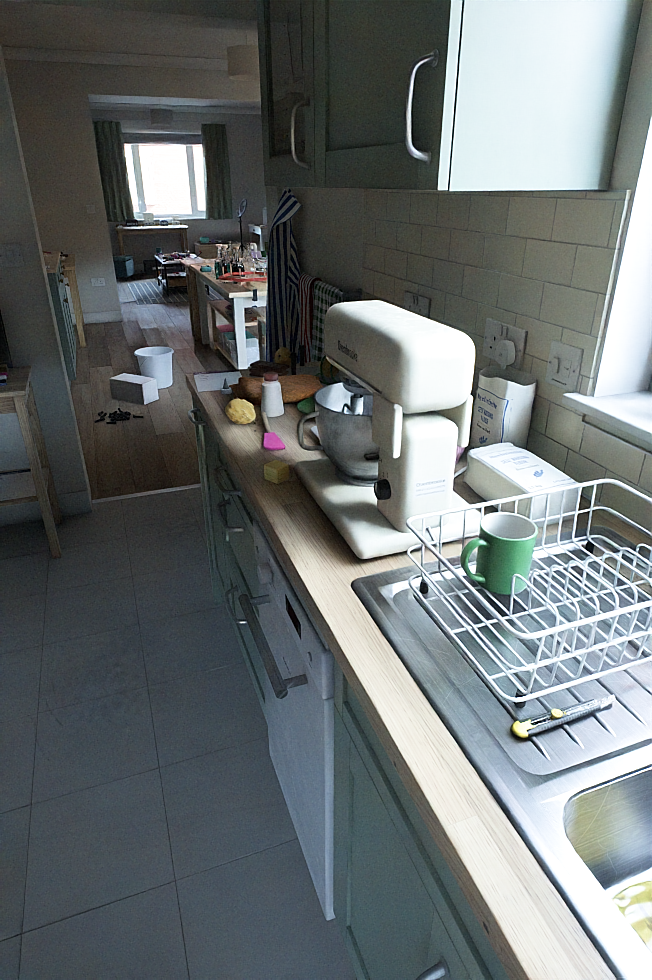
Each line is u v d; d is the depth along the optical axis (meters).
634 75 0.962
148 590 2.458
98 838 1.530
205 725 1.847
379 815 0.840
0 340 2.512
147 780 1.678
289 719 1.281
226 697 1.947
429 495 0.979
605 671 0.742
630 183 1.000
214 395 1.776
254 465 1.338
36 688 1.984
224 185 10.914
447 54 0.864
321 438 1.139
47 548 2.741
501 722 0.707
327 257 2.323
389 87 1.046
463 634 0.844
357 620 0.866
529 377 1.259
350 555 1.016
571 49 0.919
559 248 1.162
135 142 10.329
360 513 1.061
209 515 2.139
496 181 0.967
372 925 0.996
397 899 0.849
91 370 5.324
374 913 0.973
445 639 0.835
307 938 1.327
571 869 0.550
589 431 1.165
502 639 0.796
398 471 0.960
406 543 0.996
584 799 0.626
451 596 0.921
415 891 0.751
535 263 1.232
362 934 1.068
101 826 1.559
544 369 1.257
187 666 2.072
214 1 2.345
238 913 1.373
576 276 1.133
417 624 0.864
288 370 1.999
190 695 1.955
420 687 0.749
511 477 1.097
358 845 0.999
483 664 0.792
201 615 2.315
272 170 1.711
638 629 0.852
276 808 1.602
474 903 0.549
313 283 2.283
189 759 1.739
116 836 1.535
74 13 2.306
